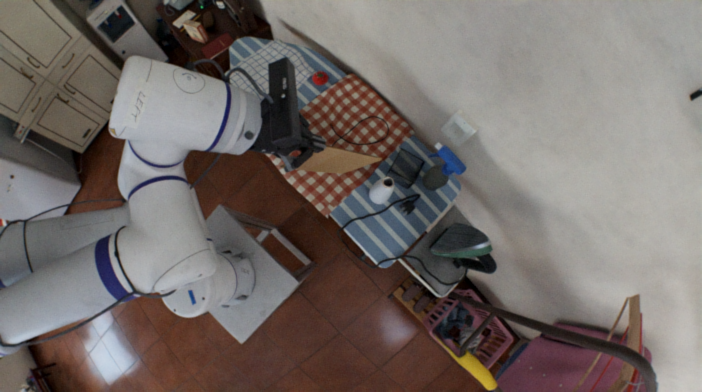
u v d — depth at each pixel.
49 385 1.104
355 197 0.779
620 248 0.358
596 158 0.331
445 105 0.638
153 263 0.255
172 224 0.277
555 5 0.224
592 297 0.527
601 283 0.465
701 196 0.121
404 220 0.766
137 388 1.315
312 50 0.893
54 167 1.329
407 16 0.494
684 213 0.166
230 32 1.063
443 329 1.396
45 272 0.189
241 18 0.951
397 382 1.419
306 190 0.777
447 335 1.401
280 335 1.486
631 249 0.325
